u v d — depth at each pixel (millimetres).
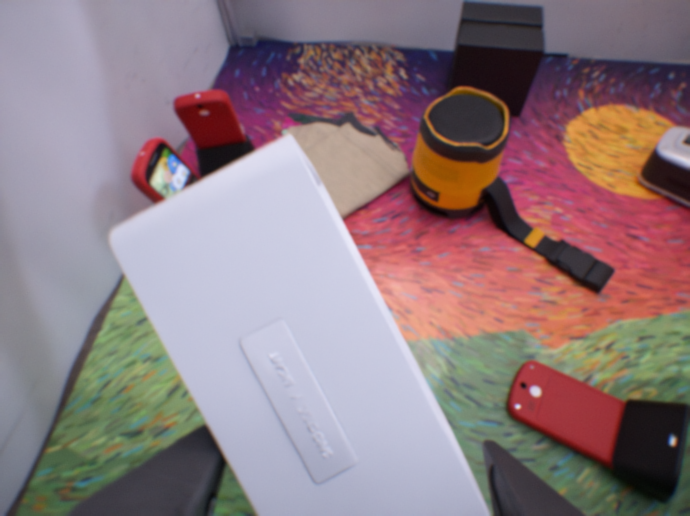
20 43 341
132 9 458
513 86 557
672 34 608
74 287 430
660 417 355
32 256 377
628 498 364
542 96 614
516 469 136
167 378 431
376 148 553
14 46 337
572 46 649
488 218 513
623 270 471
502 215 485
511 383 415
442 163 441
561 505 122
